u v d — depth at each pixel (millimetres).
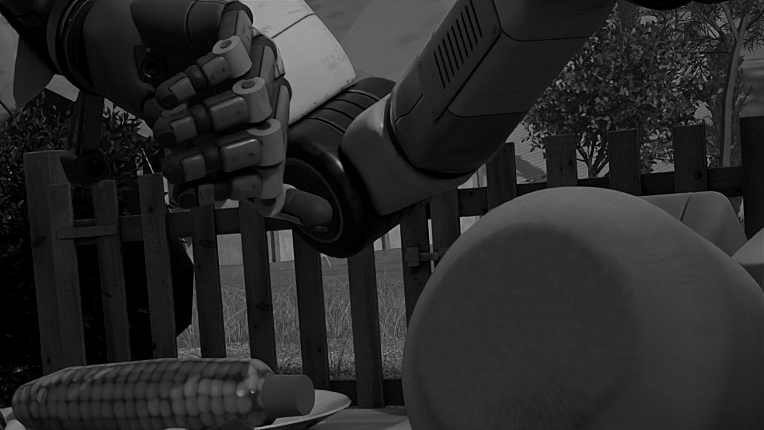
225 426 677
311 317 5997
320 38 1215
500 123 1080
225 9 834
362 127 1140
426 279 5764
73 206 7008
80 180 980
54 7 904
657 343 543
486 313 566
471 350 567
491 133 1090
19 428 794
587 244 552
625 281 544
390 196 1159
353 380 5974
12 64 959
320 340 5992
